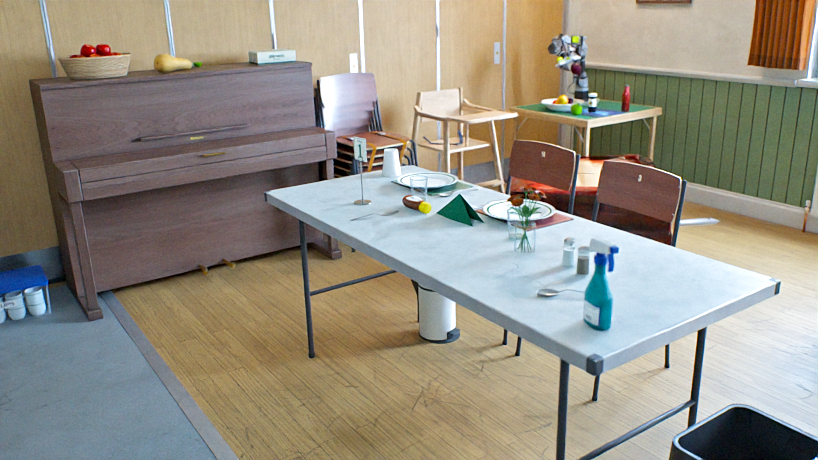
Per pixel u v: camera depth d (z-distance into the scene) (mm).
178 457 2520
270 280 4048
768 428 1875
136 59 4030
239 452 2539
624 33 5503
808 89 4449
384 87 5001
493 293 1977
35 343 3381
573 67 4957
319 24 4608
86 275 3545
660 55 5279
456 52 5280
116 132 3672
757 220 4844
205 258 4114
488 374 3007
